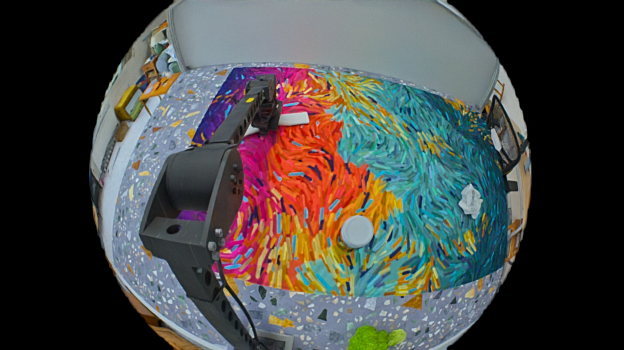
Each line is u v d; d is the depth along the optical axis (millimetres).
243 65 973
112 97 1454
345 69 954
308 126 771
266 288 518
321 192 654
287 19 738
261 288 517
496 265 489
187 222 159
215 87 891
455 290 485
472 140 783
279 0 637
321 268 549
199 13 638
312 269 547
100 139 1324
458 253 549
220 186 176
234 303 489
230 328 191
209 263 141
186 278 151
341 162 704
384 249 572
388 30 708
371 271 543
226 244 571
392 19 645
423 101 874
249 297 502
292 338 433
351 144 738
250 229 595
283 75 918
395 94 880
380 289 516
